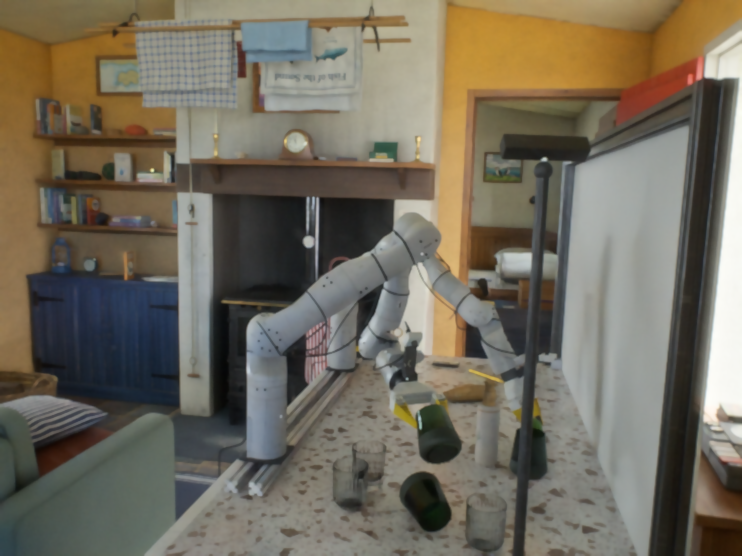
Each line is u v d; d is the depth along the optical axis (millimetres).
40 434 1949
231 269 4061
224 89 2813
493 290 5786
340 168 3492
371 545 1185
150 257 4317
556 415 1926
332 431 1744
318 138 3517
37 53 4141
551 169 906
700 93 832
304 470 1496
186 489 2940
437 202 3798
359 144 3476
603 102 5234
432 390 1440
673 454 897
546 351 1662
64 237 4430
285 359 1507
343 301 1446
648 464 1136
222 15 3535
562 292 2441
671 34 3113
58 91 4292
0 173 3893
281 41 2595
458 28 3720
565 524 1282
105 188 4294
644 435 1174
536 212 920
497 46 3690
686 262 861
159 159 4209
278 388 1452
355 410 1918
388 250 1452
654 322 1148
